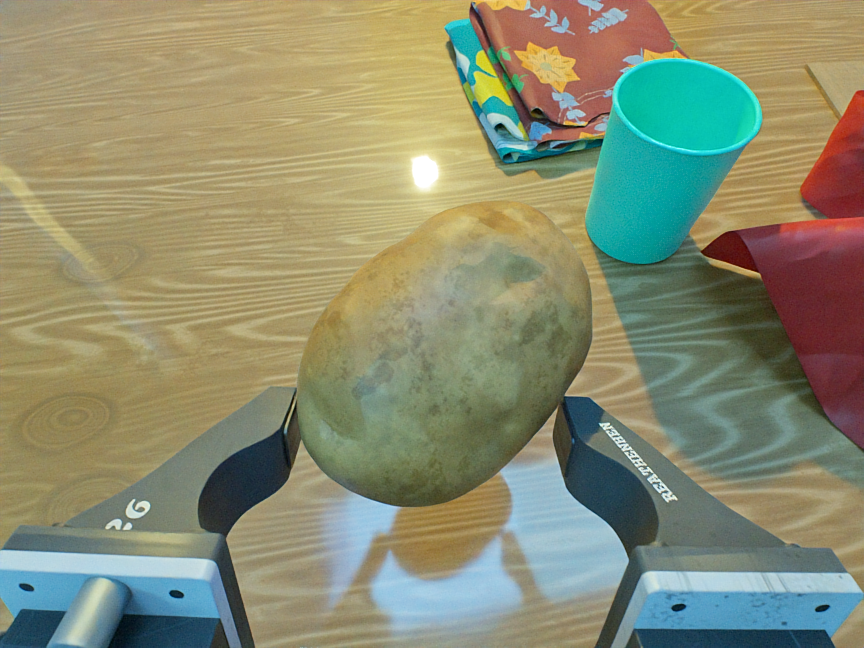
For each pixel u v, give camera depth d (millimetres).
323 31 487
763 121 411
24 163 415
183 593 102
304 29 489
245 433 149
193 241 370
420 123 421
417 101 434
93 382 320
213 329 335
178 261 362
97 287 354
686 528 125
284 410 159
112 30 501
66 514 282
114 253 368
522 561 264
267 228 374
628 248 337
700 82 302
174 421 306
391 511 278
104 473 292
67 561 100
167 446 299
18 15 521
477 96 409
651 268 347
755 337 320
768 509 272
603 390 307
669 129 332
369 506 280
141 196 393
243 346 329
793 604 103
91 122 436
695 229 362
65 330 338
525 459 289
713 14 482
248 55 473
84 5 525
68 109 446
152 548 104
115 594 98
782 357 313
